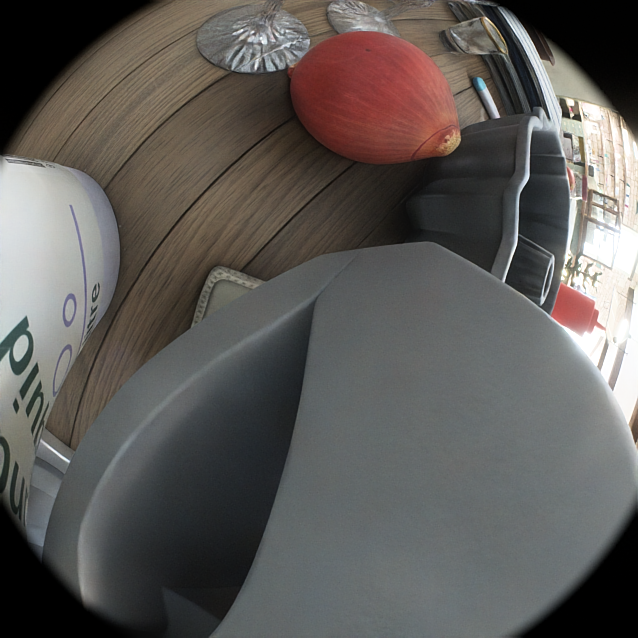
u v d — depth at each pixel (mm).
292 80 63
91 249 52
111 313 94
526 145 53
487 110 141
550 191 141
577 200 1084
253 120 88
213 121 79
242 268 124
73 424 97
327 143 82
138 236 88
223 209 104
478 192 78
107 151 58
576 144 1542
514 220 64
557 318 210
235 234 113
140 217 84
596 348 4558
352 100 56
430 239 115
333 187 126
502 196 67
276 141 99
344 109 59
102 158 58
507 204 63
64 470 85
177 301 113
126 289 95
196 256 108
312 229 132
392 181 141
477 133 84
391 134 65
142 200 81
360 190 134
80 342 54
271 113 89
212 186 96
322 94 57
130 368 111
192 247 105
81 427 101
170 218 93
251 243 120
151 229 90
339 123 66
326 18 58
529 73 80
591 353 4932
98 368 99
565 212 139
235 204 106
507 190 62
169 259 102
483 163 80
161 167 79
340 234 142
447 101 52
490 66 107
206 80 64
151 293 103
